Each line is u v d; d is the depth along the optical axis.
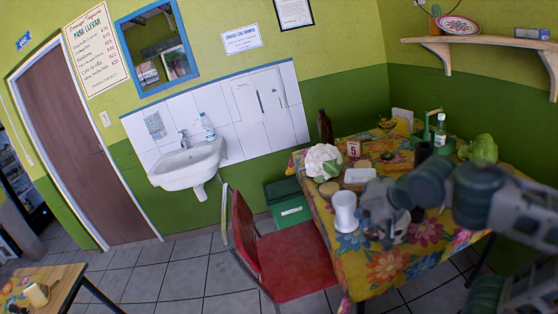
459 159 0.730
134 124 1.404
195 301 1.269
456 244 0.503
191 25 1.199
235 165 1.643
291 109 1.506
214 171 1.278
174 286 1.410
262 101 1.337
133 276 1.552
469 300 0.281
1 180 2.000
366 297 0.526
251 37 1.279
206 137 1.448
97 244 1.869
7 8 0.786
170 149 1.520
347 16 1.275
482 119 0.766
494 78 0.633
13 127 1.199
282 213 1.514
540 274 0.161
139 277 1.534
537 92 0.450
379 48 1.386
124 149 1.476
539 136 0.483
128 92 1.312
